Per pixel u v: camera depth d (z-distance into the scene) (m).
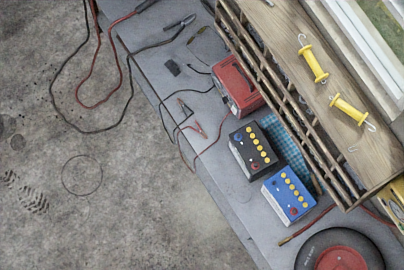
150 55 3.690
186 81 3.662
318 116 2.856
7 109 4.416
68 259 4.224
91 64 4.480
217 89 3.653
